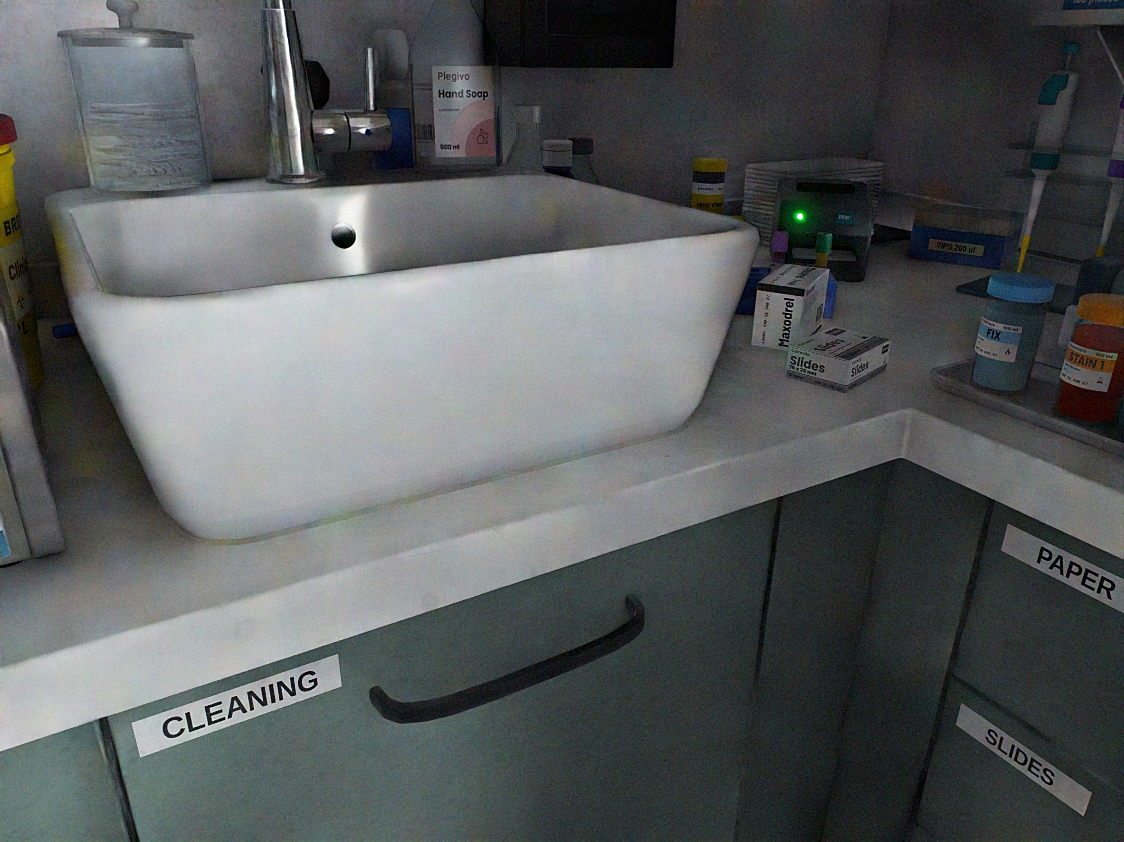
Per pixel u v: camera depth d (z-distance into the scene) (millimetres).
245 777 493
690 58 1170
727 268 559
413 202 751
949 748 737
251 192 683
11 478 421
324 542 481
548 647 587
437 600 496
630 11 1085
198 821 487
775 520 677
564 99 1093
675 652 662
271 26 682
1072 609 615
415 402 484
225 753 481
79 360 751
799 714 793
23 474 422
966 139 1263
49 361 748
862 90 1358
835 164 1247
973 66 1232
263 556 467
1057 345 829
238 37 877
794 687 771
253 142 919
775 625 721
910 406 680
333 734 516
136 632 408
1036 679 651
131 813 464
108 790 451
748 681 729
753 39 1213
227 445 437
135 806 463
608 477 559
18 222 647
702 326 575
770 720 770
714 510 596
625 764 680
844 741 849
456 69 755
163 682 424
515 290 480
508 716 590
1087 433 607
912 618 744
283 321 417
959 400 693
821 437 630
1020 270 1004
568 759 640
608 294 517
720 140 1246
